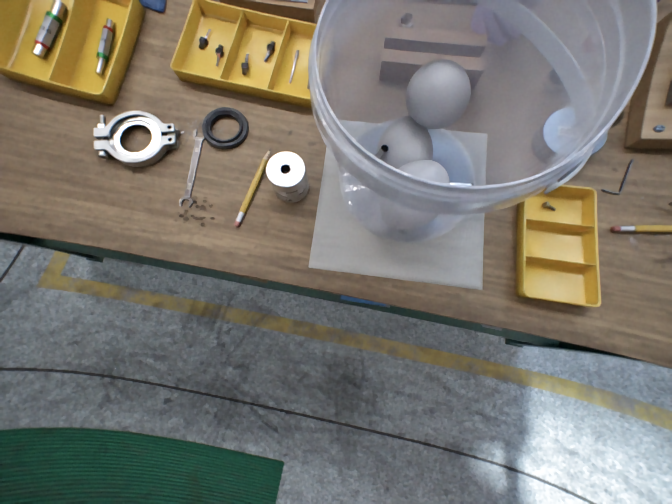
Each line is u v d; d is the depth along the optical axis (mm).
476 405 1170
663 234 408
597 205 418
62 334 1247
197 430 1162
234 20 488
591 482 1126
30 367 1224
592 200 401
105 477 1136
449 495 1110
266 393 1186
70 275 1298
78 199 428
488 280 397
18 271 1304
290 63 471
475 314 388
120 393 1195
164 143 430
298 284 398
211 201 425
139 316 1257
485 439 1146
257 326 1241
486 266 401
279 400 1180
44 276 1297
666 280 396
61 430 1171
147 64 475
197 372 1206
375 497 1109
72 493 1133
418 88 331
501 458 1133
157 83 468
